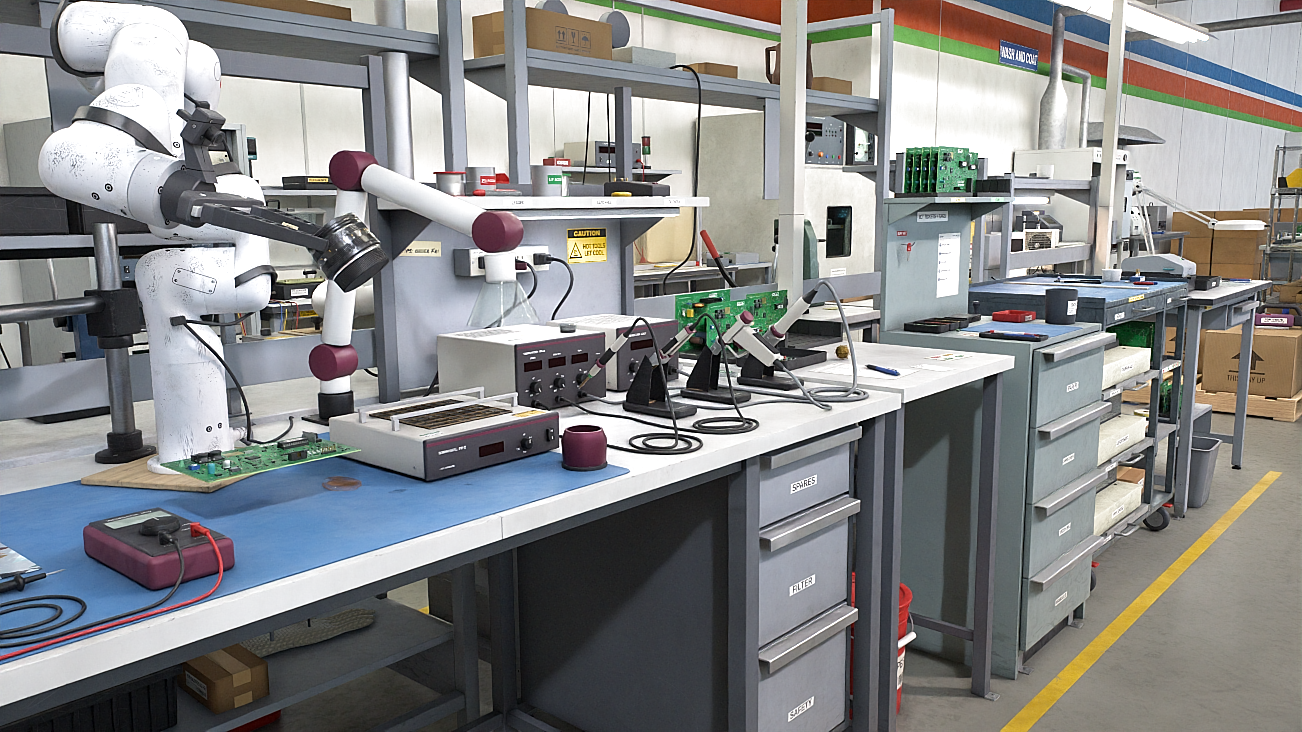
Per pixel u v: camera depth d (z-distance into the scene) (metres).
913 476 2.851
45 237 1.604
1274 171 6.937
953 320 2.963
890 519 2.156
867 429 2.037
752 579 1.742
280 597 1.035
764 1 7.480
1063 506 2.840
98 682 0.948
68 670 0.890
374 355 2.040
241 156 3.876
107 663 0.914
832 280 3.348
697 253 6.097
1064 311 2.966
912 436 2.838
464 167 2.165
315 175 4.893
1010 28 9.259
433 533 1.189
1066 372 2.754
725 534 1.811
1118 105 4.976
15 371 1.564
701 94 2.917
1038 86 9.893
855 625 2.116
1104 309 3.117
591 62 2.460
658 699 1.976
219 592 1.011
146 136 1.088
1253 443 5.354
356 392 2.100
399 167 2.098
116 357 1.534
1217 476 4.723
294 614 1.093
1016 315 3.027
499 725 2.231
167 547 1.031
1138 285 3.712
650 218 2.367
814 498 1.950
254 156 4.425
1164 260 4.107
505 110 5.736
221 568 1.026
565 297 2.125
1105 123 4.997
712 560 1.839
